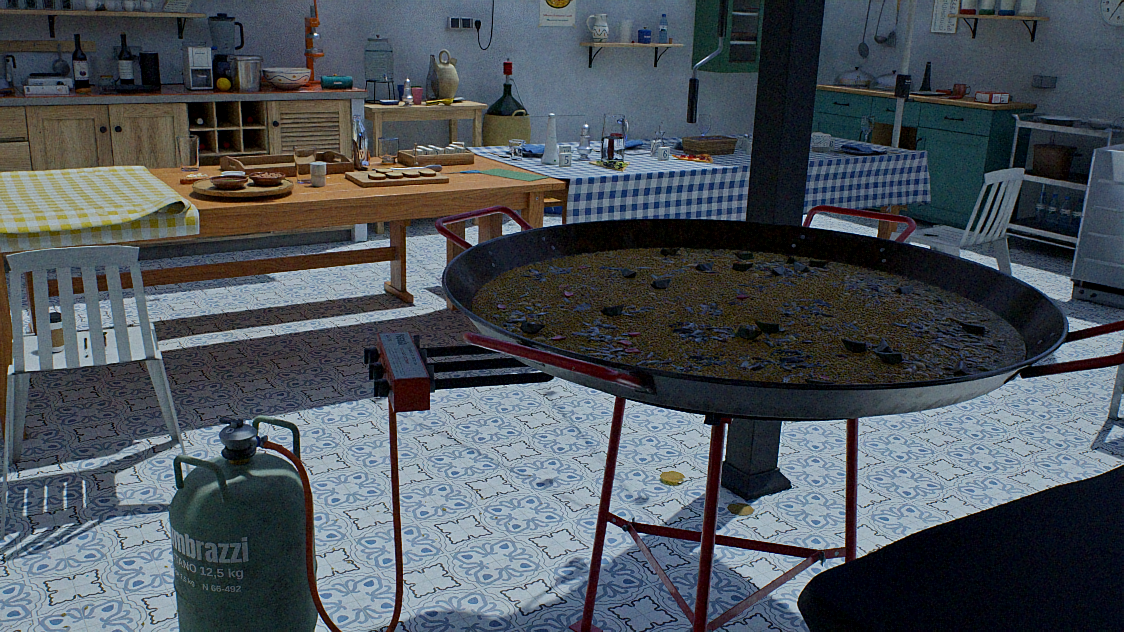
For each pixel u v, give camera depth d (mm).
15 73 5668
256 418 2306
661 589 2689
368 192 3875
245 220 3661
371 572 2724
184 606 2180
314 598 2199
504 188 4091
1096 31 6516
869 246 2387
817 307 2018
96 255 2748
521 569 2762
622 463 3418
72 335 2824
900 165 5253
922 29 7623
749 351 1756
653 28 7791
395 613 2108
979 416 3916
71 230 3249
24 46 5639
